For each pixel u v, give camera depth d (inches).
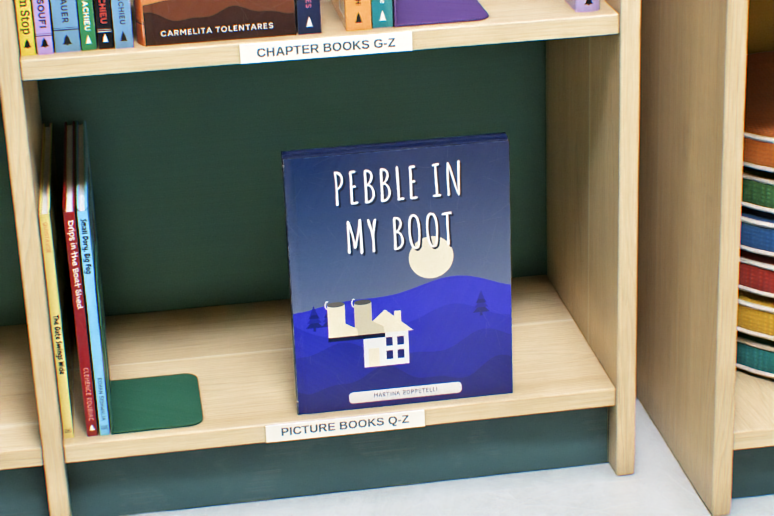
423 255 72.82
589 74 75.33
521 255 86.28
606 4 71.26
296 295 72.66
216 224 83.44
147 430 73.66
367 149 71.30
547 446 77.33
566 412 76.89
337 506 75.60
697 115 70.81
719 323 70.68
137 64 67.82
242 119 81.87
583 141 77.35
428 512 74.90
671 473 77.10
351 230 71.98
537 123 84.06
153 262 83.63
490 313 74.16
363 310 73.27
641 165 79.25
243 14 68.28
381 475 76.62
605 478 76.92
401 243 72.50
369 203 71.70
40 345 71.00
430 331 74.04
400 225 72.22
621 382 75.42
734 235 69.42
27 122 68.69
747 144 73.46
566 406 75.61
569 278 82.17
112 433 73.47
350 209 71.67
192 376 77.85
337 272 72.52
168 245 83.45
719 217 69.27
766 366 76.45
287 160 70.60
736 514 73.89
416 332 73.97
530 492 76.08
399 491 76.54
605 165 74.11
